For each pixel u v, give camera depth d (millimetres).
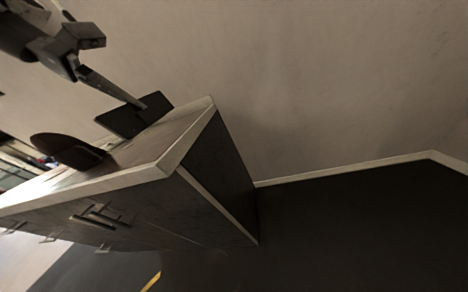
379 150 718
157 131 432
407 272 440
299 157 774
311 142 693
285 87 507
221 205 343
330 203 708
